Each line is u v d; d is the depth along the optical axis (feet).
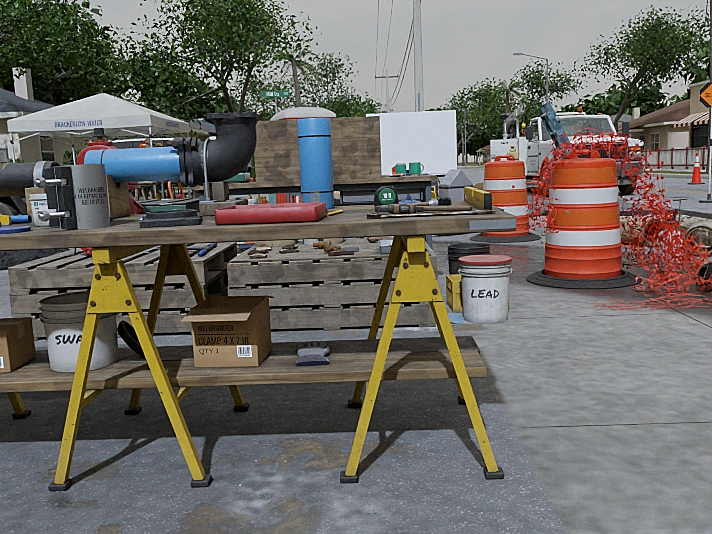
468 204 8.041
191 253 14.293
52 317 7.405
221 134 7.920
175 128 52.941
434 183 48.774
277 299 13.081
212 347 7.441
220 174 8.018
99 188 6.720
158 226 6.534
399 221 6.216
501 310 13.188
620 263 16.946
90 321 6.621
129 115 47.188
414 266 6.449
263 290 13.061
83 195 6.624
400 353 7.706
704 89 41.201
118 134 57.348
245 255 13.835
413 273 6.459
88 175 6.625
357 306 13.082
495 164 26.193
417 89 70.411
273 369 7.293
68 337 7.414
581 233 16.506
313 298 13.061
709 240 34.194
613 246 16.623
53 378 7.296
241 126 7.885
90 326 6.629
